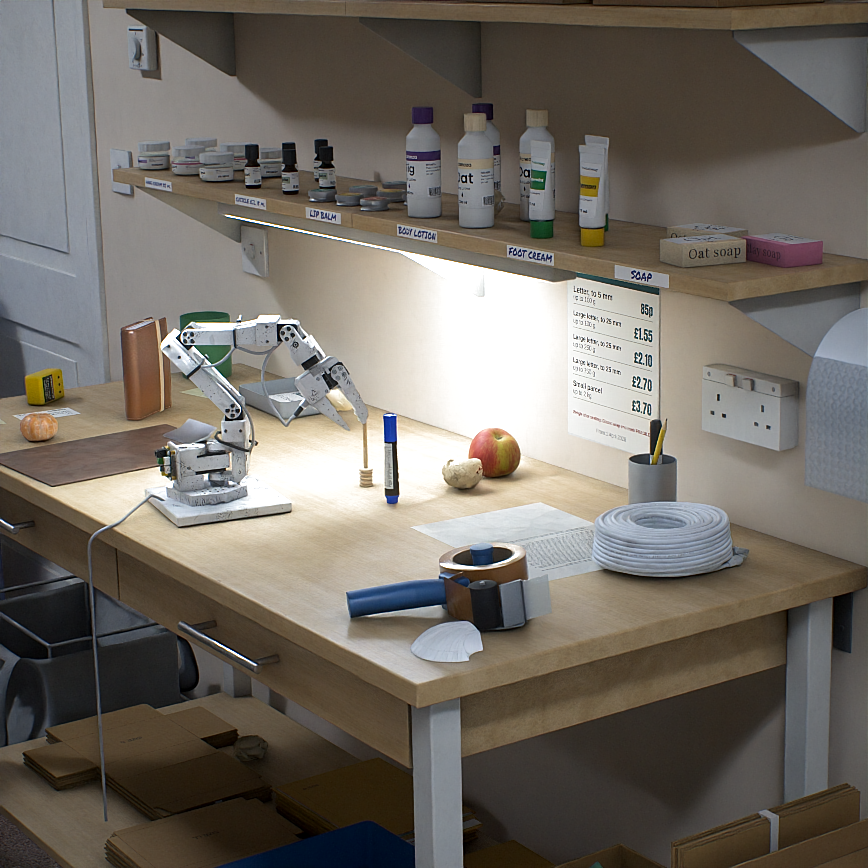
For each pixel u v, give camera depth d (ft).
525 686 7.524
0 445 10.464
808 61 7.590
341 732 12.051
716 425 8.645
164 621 8.867
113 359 13.958
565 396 9.695
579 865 8.823
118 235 13.589
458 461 9.943
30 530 10.026
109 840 10.356
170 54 12.564
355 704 7.558
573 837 10.199
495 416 10.211
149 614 8.988
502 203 9.305
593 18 7.856
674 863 7.323
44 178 14.540
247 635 8.216
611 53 9.025
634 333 9.178
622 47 8.956
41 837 10.677
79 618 13.825
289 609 7.795
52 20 14.021
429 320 10.582
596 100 9.163
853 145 7.890
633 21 7.662
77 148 13.950
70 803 11.092
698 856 7.323
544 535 8.681
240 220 12.097
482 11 8.453
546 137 9.054
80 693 12.440
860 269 7.820
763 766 8.897
